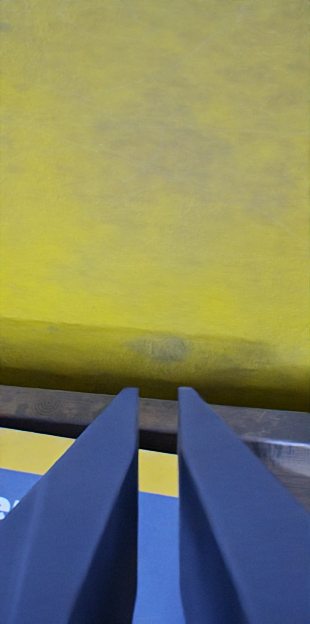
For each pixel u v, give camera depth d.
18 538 0.093
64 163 0.443
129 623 0.114
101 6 0.391
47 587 0.086
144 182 0.442
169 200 0.446
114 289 0.486
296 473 0.474
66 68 0.411
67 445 0.442
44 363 0.528
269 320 0.482
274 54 0.392
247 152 0.423
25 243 0.476
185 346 0.503
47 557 0.090
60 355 0.522
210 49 0.395
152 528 0.412
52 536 0.094
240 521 0.096
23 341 0.520
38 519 0.096
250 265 0.462
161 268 0.472
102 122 0.425
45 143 0.437
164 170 0.436
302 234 0.446
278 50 0.391
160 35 0.395
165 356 0.510
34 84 0.419
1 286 0.497
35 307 0.502
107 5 0.390
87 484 0.102
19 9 0.397
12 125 0.434
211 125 0.418
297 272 0.460
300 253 0.453
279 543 0.092
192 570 0.108
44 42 0.405
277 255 0.456
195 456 0.108
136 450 0.114
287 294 0.470
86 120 0.426
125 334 0.504
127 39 0.398
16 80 0.419
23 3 0.395
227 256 0.461
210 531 0.096
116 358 0.516
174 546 0.406
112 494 0.101
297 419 0.469
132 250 0.468
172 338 0.501
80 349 0.516
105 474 0.104
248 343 0.494
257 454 0.470
